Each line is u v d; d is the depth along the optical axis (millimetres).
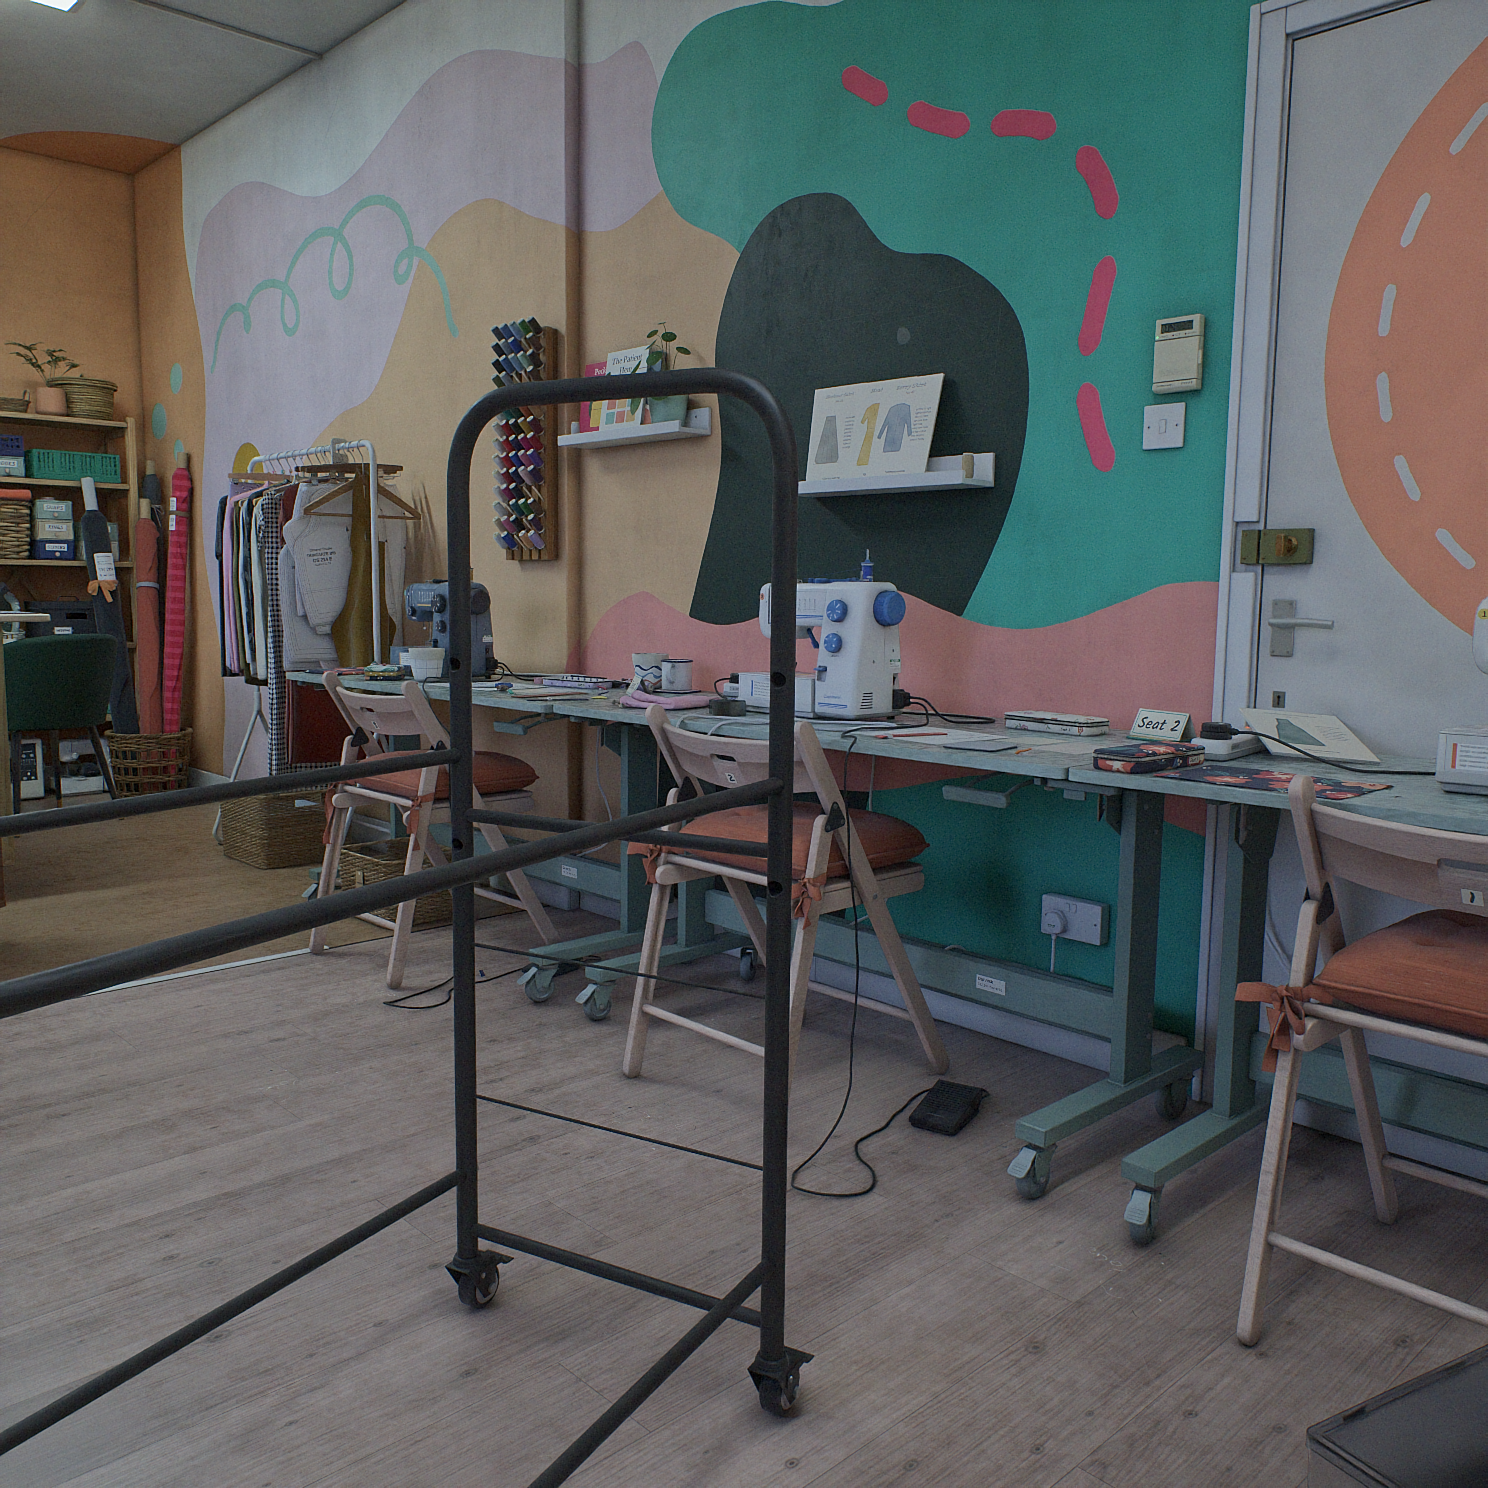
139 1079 2648
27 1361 1686
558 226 3869
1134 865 2285
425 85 4346
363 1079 2661
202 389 5885
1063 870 2807
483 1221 2072
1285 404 2393
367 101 4632
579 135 3845
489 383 4195
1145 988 2354
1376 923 2340
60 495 6222
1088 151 2643
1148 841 2312
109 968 734
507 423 3990
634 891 3326
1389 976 1694
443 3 4233
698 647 3621
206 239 5735
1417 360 2224
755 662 3458
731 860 2588
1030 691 2836
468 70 4155
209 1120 2449
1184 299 2516
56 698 5153
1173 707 2594
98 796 6134
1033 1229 2067
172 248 6022
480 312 4203
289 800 4635
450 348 4349
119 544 6427
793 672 1470
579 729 4050
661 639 3735
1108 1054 2741
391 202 4561
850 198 3107
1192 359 2484
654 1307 1830
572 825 1633
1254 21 2361
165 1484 1459
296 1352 1713
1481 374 2154
